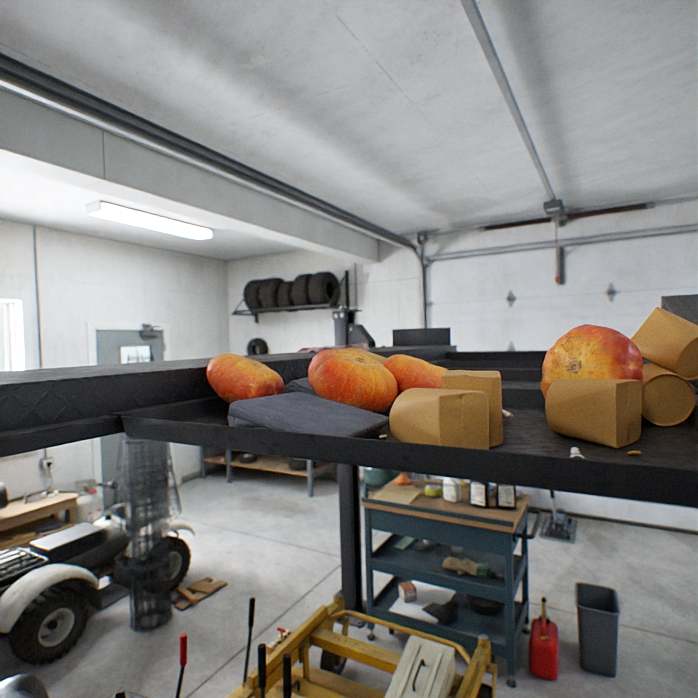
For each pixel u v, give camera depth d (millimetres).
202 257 6369
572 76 2175
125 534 3283
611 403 643
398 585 3076
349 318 3088
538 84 2236
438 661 1883
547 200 4189
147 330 5620
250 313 6607
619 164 3337
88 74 2051
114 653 2737
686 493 424
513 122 2630
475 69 2095
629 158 3227
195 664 2624
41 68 1997
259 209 3667
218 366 992
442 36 1859
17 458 4373
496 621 2660
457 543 2506
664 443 666
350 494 2994
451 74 2130
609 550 3853
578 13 1747
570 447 658
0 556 2939
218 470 6594
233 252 6203
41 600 2637
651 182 3763
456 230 5094
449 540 2528
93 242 5038
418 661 1901
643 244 4200
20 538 3959
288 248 6037
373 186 3669
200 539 4294
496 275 4850
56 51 1885
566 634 2795
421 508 2585
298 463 5497
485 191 3877
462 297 5038
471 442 587
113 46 1863
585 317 4454
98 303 5080
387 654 2105
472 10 1624
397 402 644
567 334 848
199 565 3792
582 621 2471
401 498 2794
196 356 6277
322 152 2976
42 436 736
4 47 1851
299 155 3013
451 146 2938
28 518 3994
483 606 2692
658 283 4157
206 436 724
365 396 845
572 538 4091
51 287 4654
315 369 886
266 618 3041
